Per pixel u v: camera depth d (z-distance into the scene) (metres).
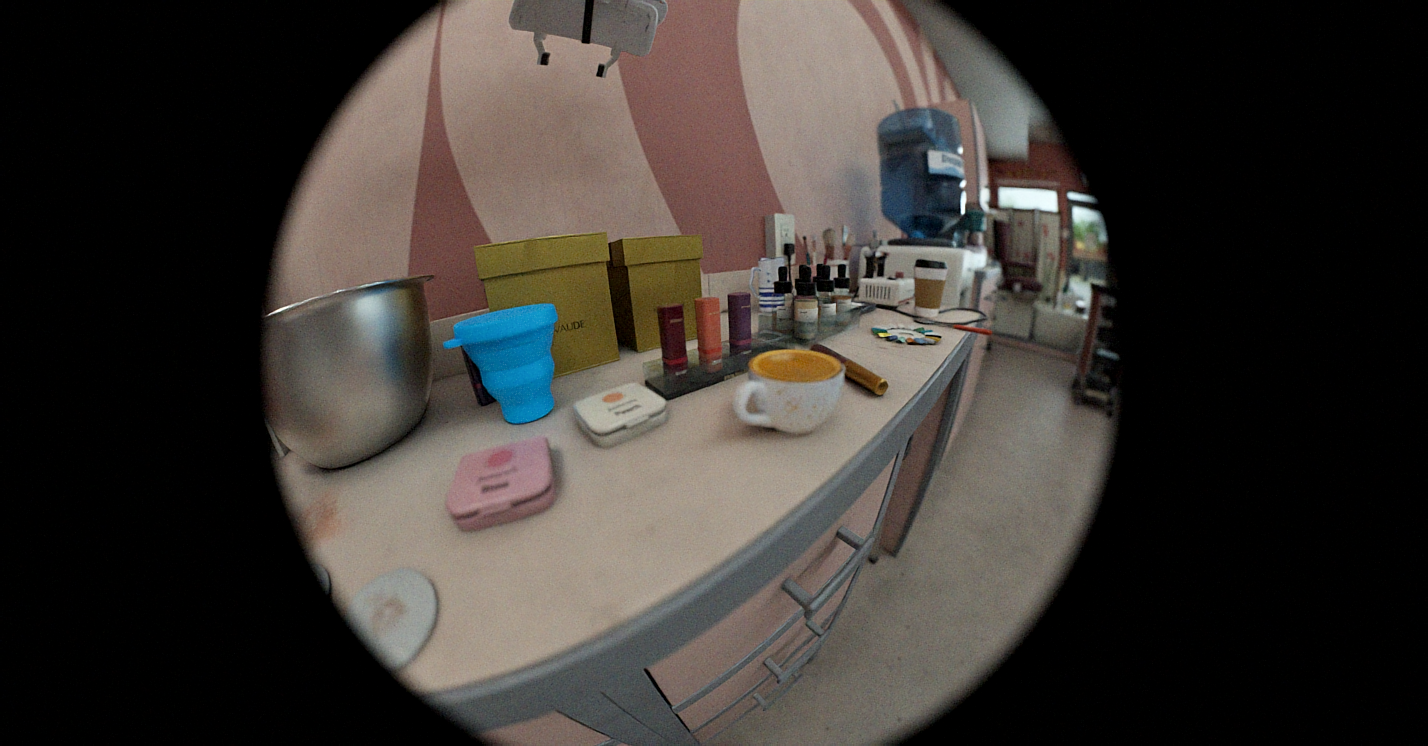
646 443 0.199
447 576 0.096
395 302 0.179
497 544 0.118
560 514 0.139
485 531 0.125
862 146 0.842
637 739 0.169
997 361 2.095
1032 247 2.358
